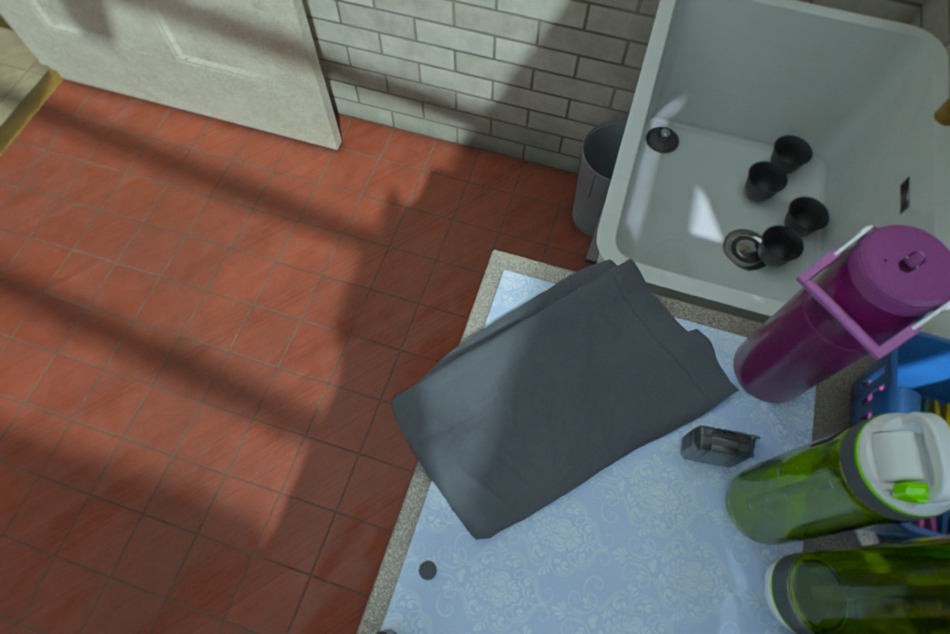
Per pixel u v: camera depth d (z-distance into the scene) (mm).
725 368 673
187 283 1747
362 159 1941
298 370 1634
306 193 1884
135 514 1474
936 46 935
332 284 1747
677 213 1143
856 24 959
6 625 1370
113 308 1712
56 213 1850
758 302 745
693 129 1230
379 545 1446
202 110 1984
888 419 399
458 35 1581
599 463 612
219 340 1671
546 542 595
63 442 1549
